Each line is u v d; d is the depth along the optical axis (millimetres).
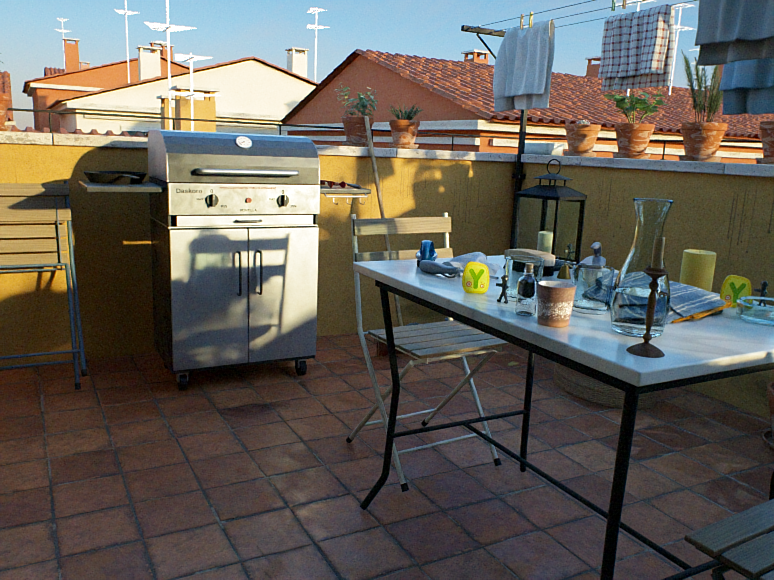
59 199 3022
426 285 1583
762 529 1132
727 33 2406
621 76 3245
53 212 2991
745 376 2958
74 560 1714
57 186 3011
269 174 2782
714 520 2039
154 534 1841
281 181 2871
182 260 2736
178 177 2669
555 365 3214
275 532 1876
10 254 3014
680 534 1954
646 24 3105
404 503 2058
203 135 2780
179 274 2742
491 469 2305
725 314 1416
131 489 2071
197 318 2814
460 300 1440
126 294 3284
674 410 2924
